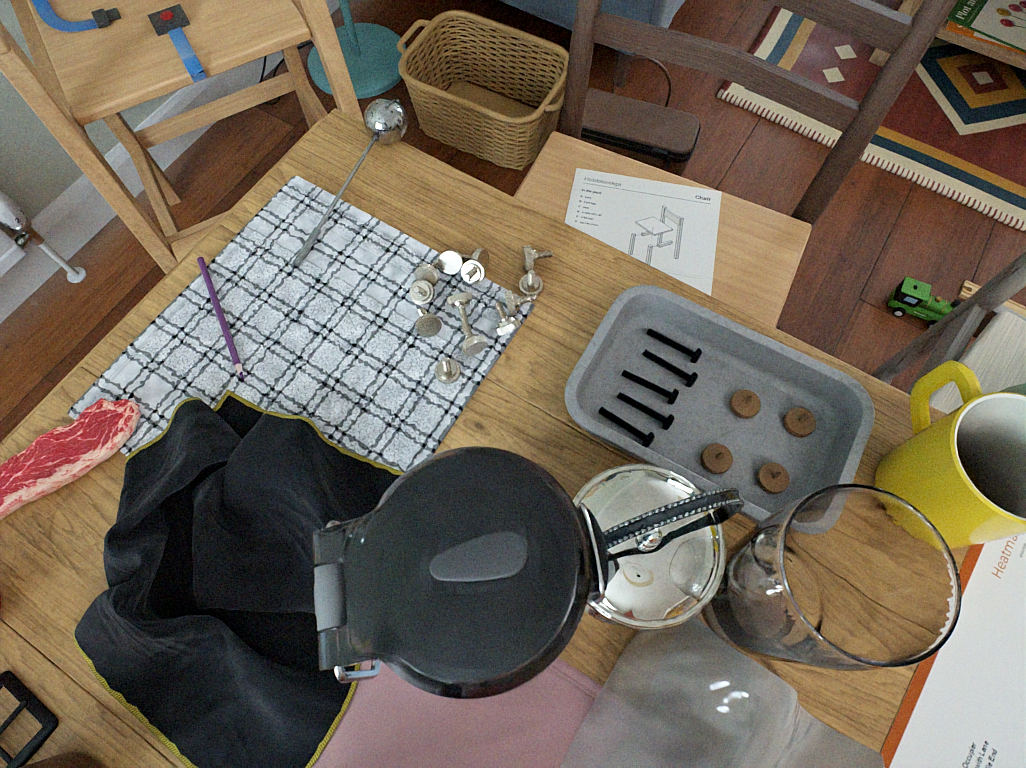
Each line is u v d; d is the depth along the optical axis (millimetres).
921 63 1669
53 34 925
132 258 1444
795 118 1589
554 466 474
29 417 520
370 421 485
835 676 417
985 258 1433
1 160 1234
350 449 476
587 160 952
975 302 901
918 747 400
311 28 923
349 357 506
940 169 1522
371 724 406
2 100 1184
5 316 1380
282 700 398
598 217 909
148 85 884
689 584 345
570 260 547
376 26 1716
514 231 559
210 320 520
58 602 438
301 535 444
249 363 504
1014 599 435
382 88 1633
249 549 443
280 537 448
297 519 445
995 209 1475
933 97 1621
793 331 1362
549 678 416
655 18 1407
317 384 497
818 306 1386
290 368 503
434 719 407
